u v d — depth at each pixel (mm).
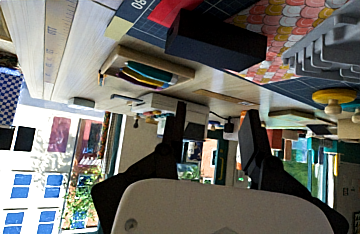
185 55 264
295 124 874
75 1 241
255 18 225
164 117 748
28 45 385
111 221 112
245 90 495
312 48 237
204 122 699
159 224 92
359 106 445
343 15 190
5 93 1879
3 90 1873
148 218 93
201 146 926
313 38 233
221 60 266
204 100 646
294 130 4011
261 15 219
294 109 621
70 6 252
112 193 122
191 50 249
